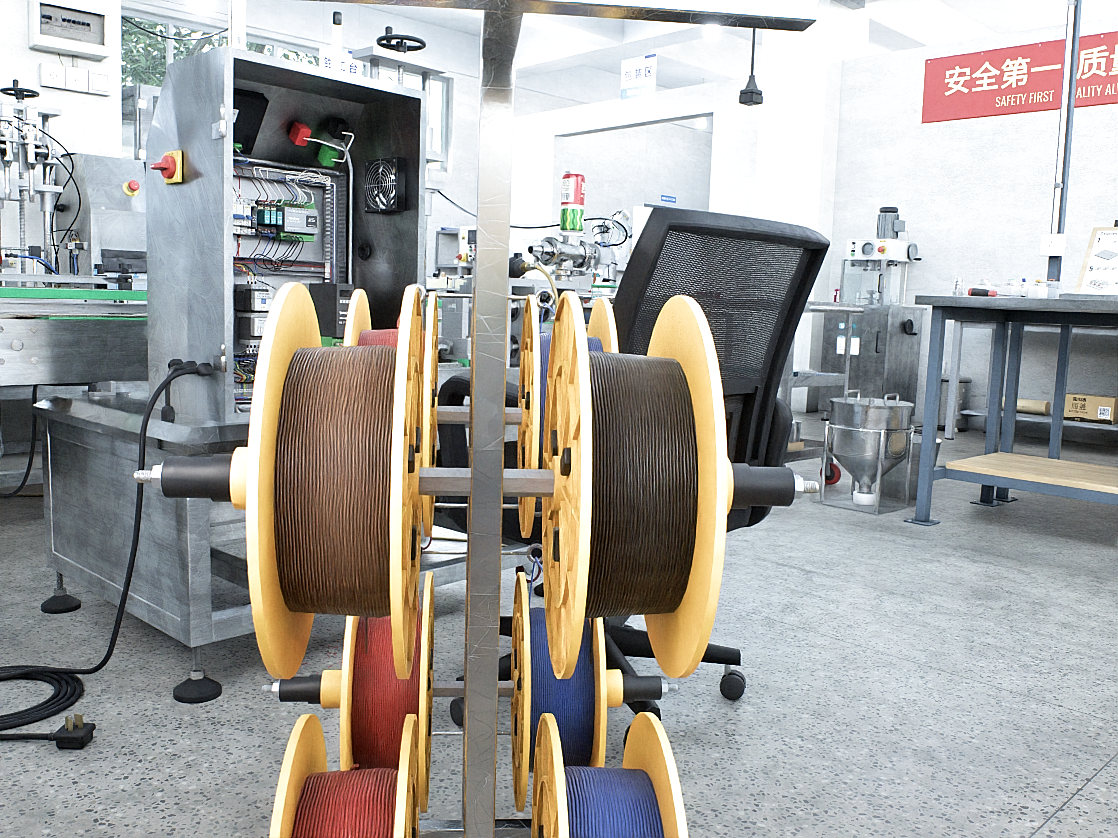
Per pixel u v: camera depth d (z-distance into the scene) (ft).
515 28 2.023
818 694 6.374
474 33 33.127
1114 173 19.389
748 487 2.472
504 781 5.075
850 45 23.912
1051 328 18.337
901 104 22.676
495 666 2.489
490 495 2.428
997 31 30.313
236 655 6.708
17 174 11.870
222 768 5.085
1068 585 9.173
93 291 7.691
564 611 2.352
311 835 2.371
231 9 6.063
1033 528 11.675
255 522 1.931
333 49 6.589
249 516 1.929
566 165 37.223
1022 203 20.793
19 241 11.982
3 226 11.834
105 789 4.804
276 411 2.104
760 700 6.250
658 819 2.486
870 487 12.746
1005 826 4.738
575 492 2.168
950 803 4.961
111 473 6.515
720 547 2.036
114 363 7.501
